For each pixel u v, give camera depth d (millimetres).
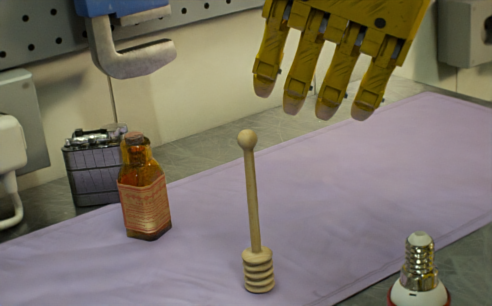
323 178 623
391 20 354
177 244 543
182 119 750
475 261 482
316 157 664
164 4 620
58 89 665
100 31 601
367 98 400
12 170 582
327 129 725
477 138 668
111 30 648
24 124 599
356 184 606
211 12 700
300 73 403
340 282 474
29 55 612
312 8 378
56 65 657
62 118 675
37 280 514
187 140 738
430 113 737
